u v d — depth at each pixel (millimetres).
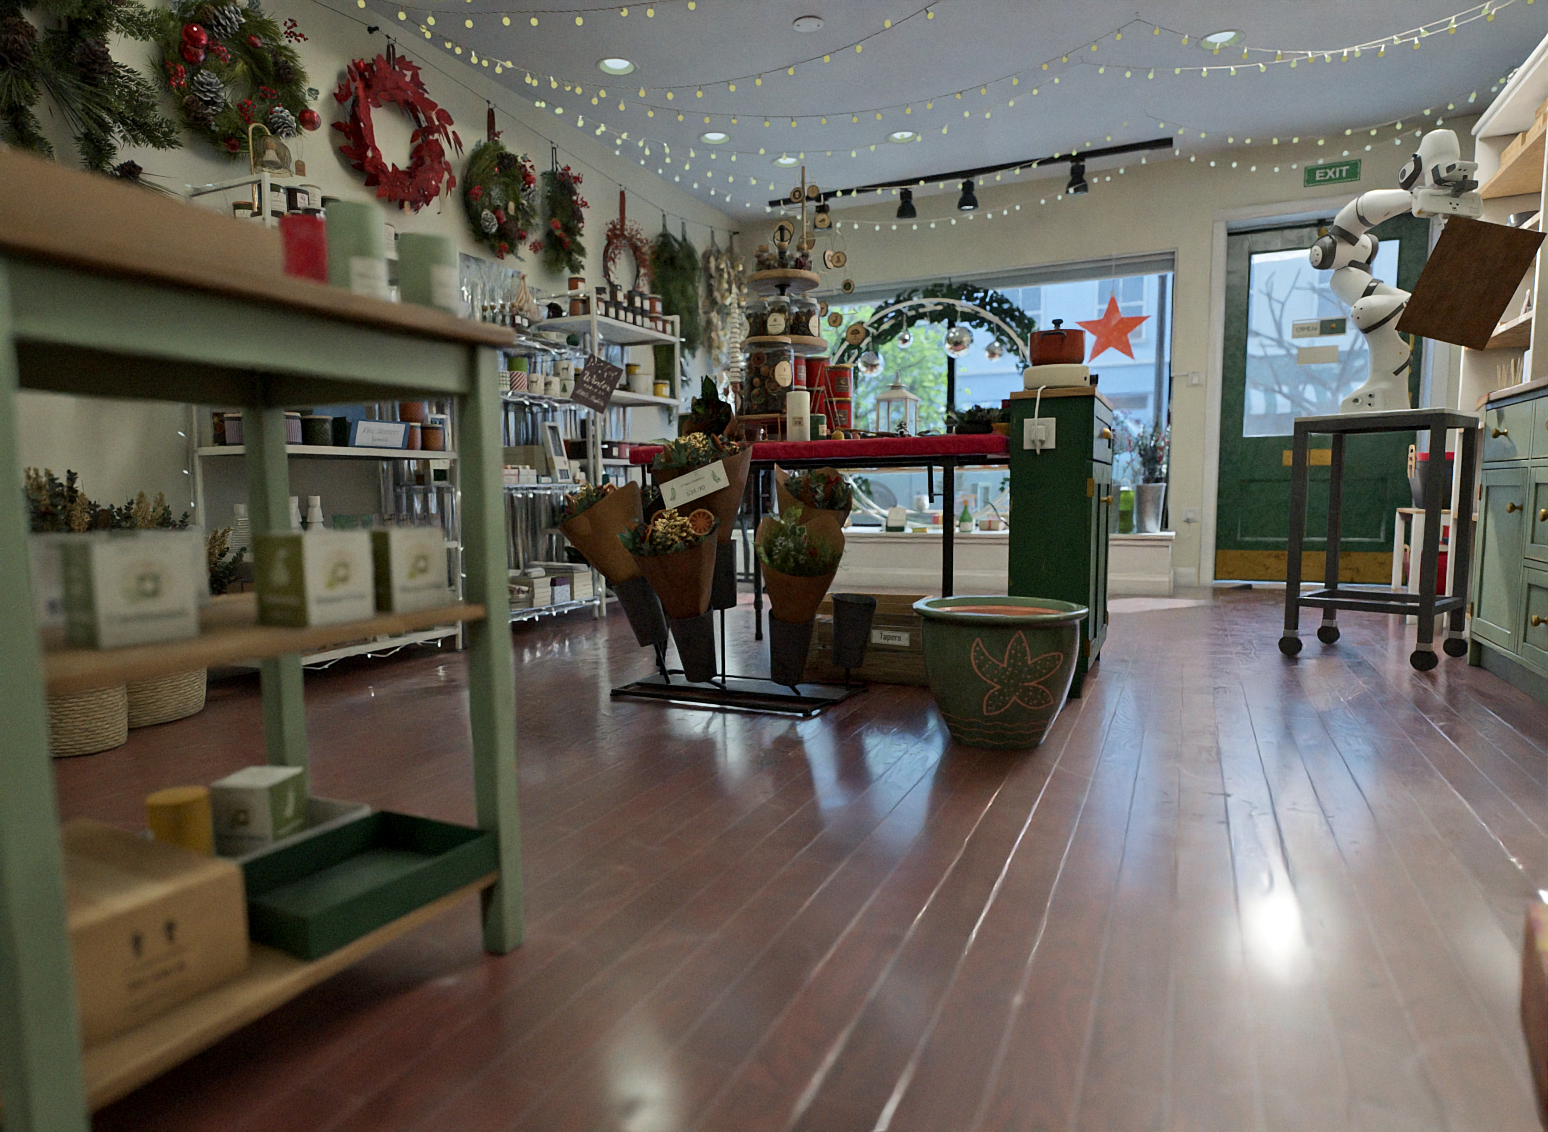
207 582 1143
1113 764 1971
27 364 1028
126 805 1791
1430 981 1100
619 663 3209
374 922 1002
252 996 878
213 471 3001
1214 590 5179
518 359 3959
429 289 1081
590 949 1202
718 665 3148
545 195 4387
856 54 3923
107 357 1104
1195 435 5341
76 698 2122
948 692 2094
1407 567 4041
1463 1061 948
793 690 2563
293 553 947
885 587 5565
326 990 1111
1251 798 1747
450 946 1215
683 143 4899
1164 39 3830
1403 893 1336
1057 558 2568
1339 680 2780
